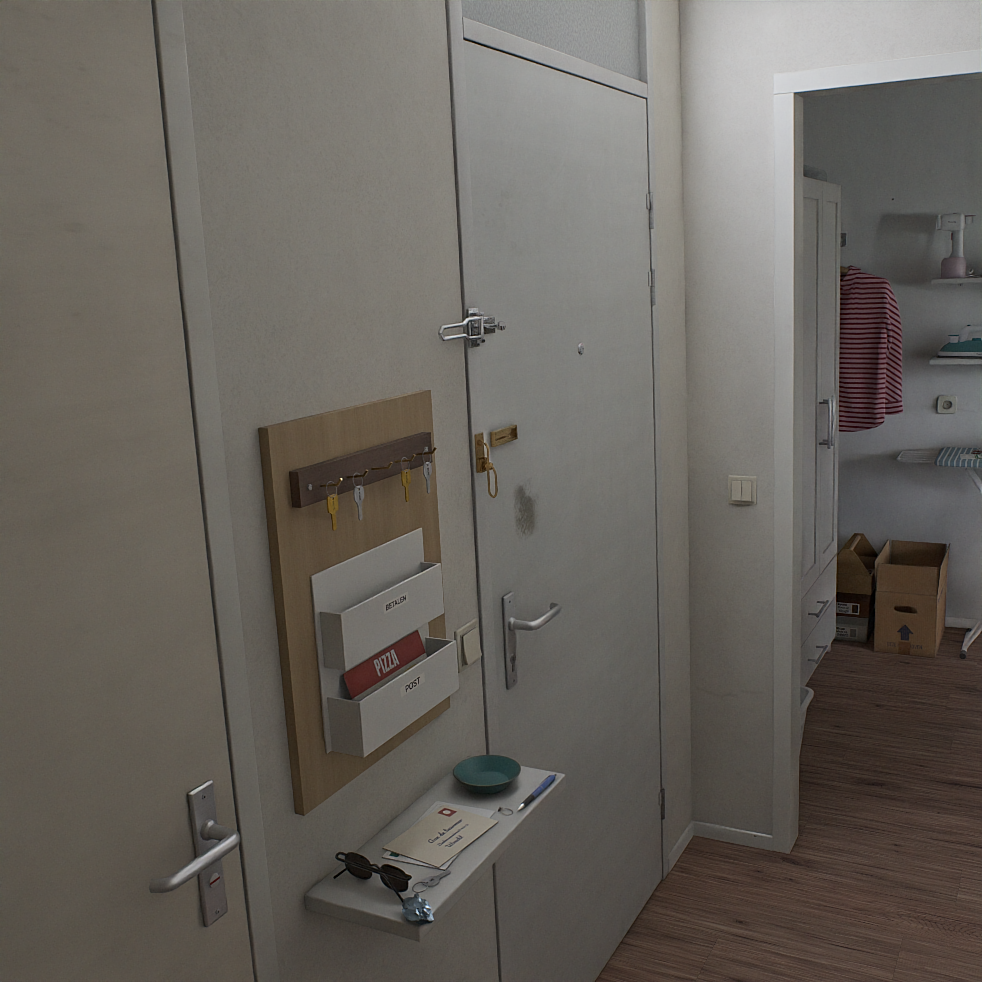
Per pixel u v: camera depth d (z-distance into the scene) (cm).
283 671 150.5
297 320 150.1
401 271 172.7
